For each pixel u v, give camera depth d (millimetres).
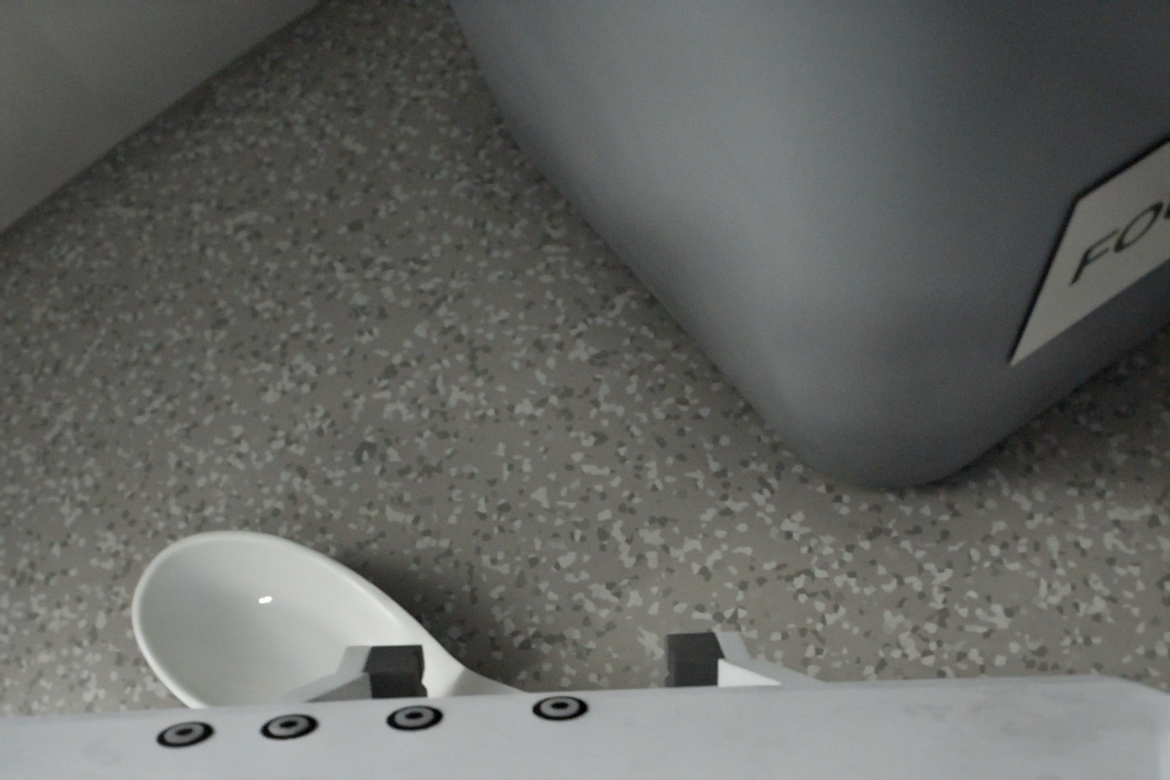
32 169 305
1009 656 243
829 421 223
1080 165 143
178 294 300
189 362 294
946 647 246
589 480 268
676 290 247
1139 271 196
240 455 285
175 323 298
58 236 313
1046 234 158
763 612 254
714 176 175
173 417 291
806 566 255
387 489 276
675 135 177
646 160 200
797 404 227
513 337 279
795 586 254
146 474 289
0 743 153
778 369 219
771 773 143
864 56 118
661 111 175
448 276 286
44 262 311
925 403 205
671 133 178
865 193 144
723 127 157
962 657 245
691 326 257
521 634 262
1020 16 108
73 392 299
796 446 250
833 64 122
